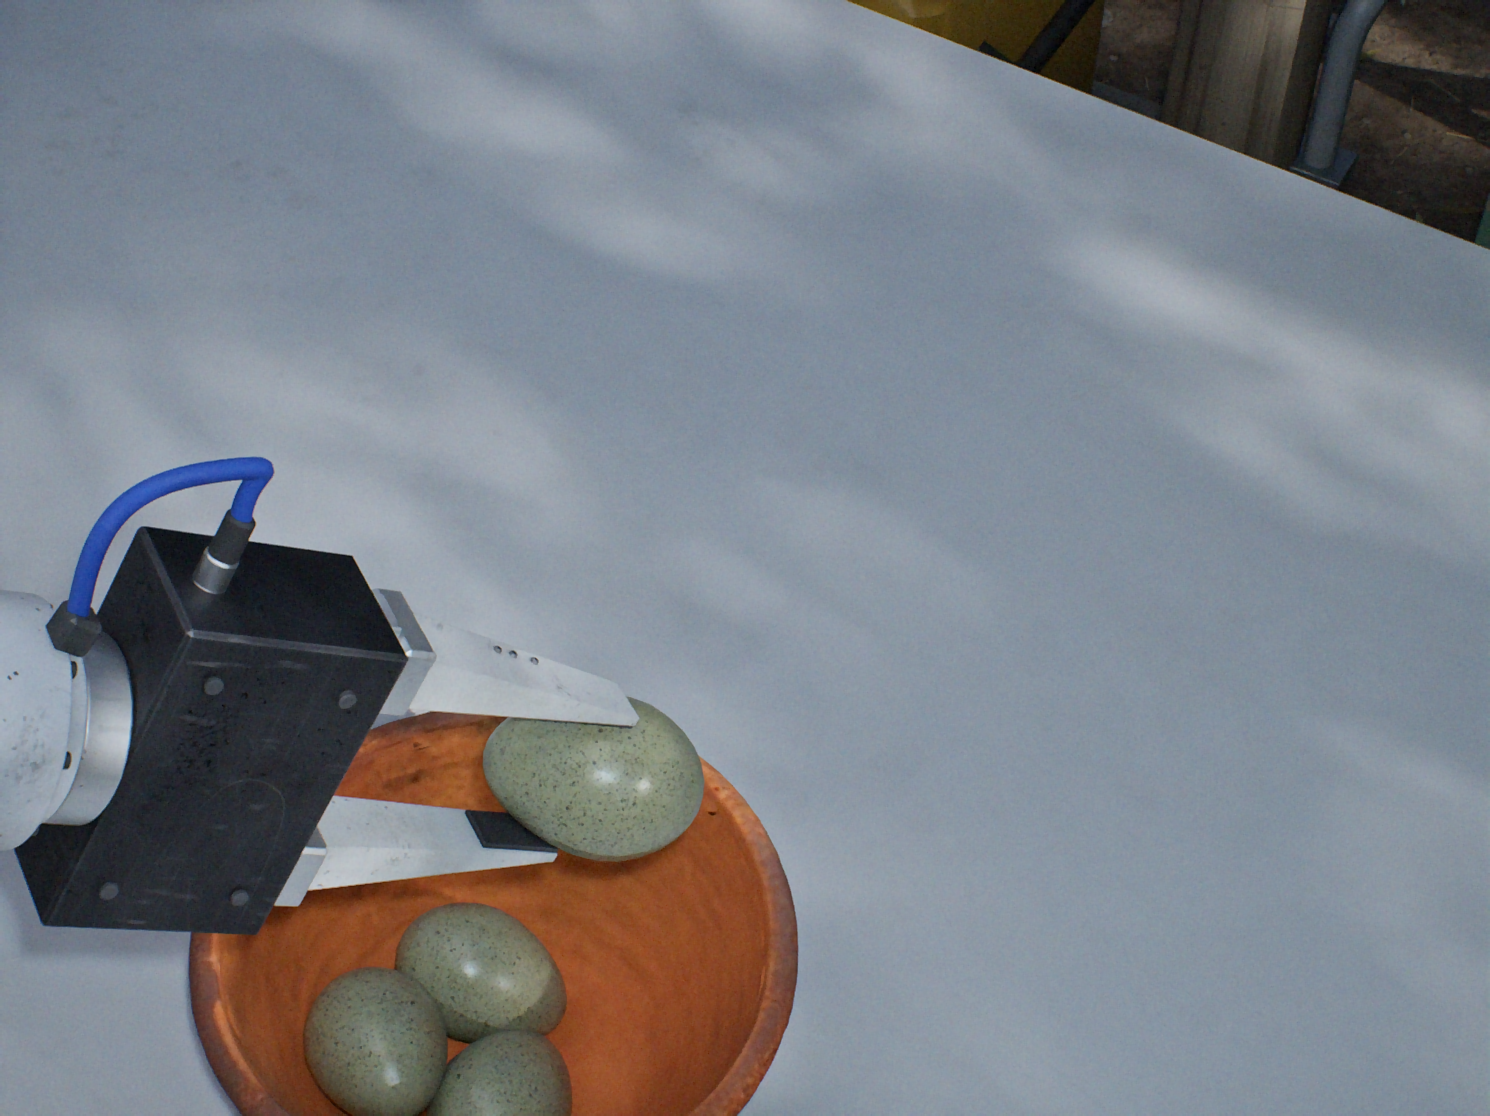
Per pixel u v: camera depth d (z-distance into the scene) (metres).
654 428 1.479
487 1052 1.150
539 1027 1.198
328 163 1.611
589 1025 1.227
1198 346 1.529
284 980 1.175
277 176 1.602
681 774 0.966
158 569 0.838
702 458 1.465
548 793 0.957
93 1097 1.209
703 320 1.533
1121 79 2.810
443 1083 1.147
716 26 1.701
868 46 1.692
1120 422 1.489
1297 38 1.703
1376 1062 1.235
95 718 0.829
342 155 1.615
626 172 1.612
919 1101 1.217
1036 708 1.361
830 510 1.443
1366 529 1.443
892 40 1.696
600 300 1.541
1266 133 1.759
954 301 1.547
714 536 1.430
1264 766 1.341
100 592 1.396
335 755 0.878
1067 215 1.596
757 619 1.394
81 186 1.593
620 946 1.233
